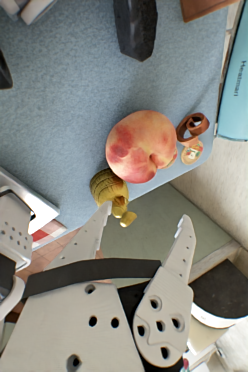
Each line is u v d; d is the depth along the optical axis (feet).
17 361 0.168
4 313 0.364
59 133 0.633
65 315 0.184
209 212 2.600
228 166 1.786
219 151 1.805
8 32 0.440
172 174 1.044
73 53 0.519
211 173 2.106
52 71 0.522
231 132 0.944
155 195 3.389
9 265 0.391
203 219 2.675
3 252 0.385
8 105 0.524
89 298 0.197
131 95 0.665
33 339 0.181
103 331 0.174
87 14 0.483
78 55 0.527
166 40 0.607
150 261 0.265
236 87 0.815
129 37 0.470
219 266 2.211
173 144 0.593
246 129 0.882
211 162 2.008
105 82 0.601
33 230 0.780
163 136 0.551
